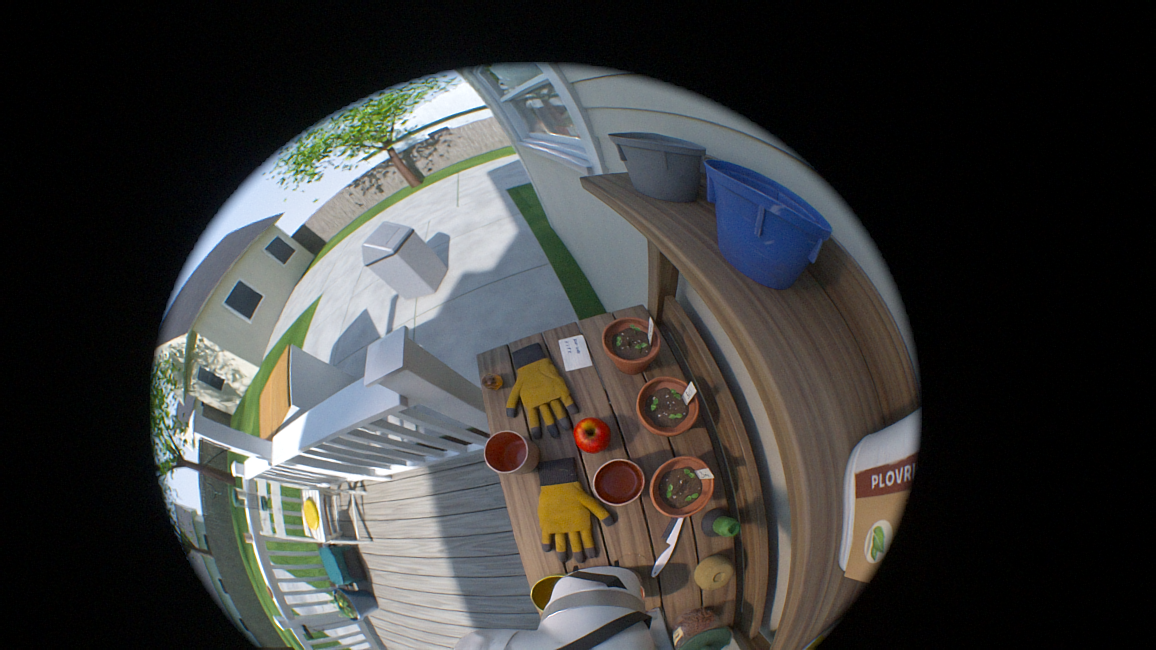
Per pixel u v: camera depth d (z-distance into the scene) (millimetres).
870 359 57
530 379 569
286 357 1292
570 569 443
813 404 84
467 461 1500
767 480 347
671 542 402
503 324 1726
